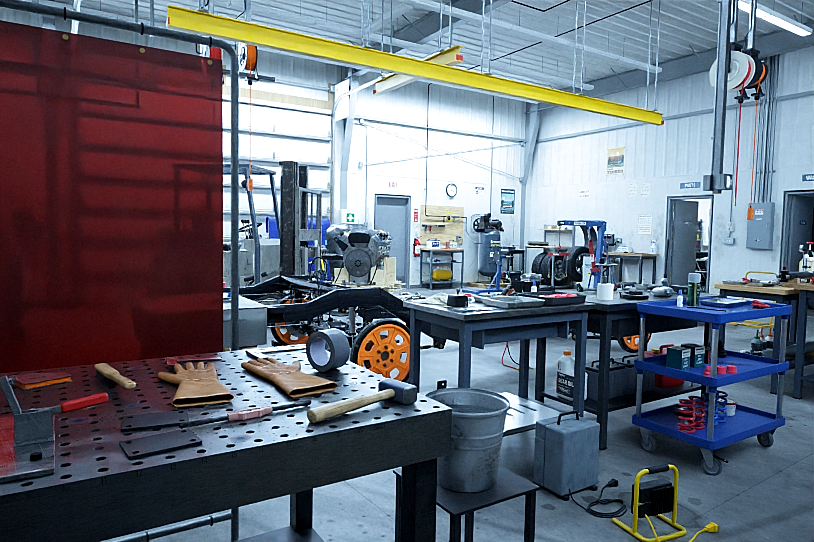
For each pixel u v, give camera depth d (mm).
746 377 2977
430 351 5799
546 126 13556
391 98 11690
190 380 1340
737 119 9766
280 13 7598
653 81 10738
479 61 9506
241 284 7143
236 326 1879
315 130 10733
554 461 2618
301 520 1826
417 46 8807
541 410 3275
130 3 8339
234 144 1838
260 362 1552
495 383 4605
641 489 2296
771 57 9242
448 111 12498
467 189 12921
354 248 7007
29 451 918
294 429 1070
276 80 10230
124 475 872
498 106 13273
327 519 2386
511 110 13501
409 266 12213
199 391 1252
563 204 13140
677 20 8602
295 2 8193
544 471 2676
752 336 7047
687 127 10540
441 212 12541
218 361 1607
